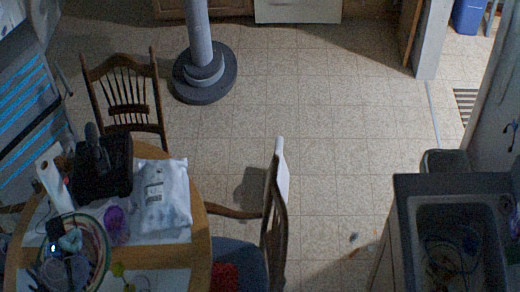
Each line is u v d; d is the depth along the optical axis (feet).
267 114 10.424
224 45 11.501
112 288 5.671
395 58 11.203
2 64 6.603
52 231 5.868
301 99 10.608
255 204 9.209
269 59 11.363
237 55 11.506
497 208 5.341
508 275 4.829
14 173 7.425
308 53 11.410
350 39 11.630
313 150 9.827
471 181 5.605
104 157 6.257
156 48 11.870
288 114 10.391
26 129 7.395
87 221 5.969
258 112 10.470
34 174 7.822
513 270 4.853
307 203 9.151
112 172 6.308
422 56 10.282
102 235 5.839
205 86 10.752
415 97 10.481
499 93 6.061
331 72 11.022
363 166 9.534
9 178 7.372
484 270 5.455
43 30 12.036
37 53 6.947
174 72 11.103
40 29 11.863
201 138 10.169
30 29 7.014
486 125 6.601
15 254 5.954
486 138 6.606
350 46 11.488
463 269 5.438
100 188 6.228
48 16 12.293
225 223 9.018
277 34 11.848
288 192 9.313
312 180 9.430
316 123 10.211
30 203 6.429
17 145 7.217
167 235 6.063
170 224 5.999
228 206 9.219
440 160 7.355
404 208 5.479
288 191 9.325
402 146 9.746
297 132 10.106
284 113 10.412
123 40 12.174
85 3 13.366
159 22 12.452
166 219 6.010
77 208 6.349
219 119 10.427
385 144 9.802
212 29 12.111
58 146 6.509
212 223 9.032
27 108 7.276
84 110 10.876
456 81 10.714
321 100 10.561
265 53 11.487
